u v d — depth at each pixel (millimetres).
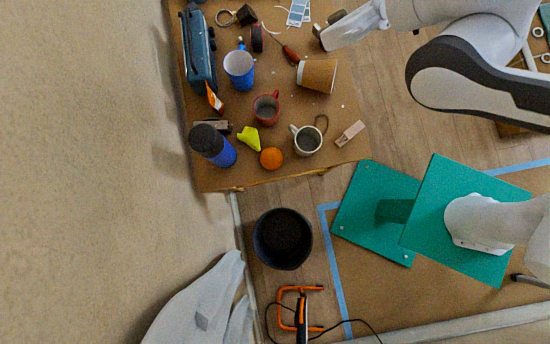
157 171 623
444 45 326
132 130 545
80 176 371
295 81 879
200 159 861
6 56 296
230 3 923
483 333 1328
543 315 1343
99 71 471
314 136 823
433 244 875
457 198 886
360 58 1672
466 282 1490
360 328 1485
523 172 1547
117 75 530
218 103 814
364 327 1484
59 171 336
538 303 1454
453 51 319
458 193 891
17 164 283
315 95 871
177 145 799
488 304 1471
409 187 1553
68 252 324
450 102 347
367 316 1490
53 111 347
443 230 879
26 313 260
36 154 308
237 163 855
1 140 271
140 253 480
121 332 388
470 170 898
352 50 1681
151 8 822
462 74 319
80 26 443
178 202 713
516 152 1563
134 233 475
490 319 1400
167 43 913
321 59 884
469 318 1447
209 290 617
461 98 336
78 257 338
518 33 339
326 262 1535
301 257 1359
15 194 274
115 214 432
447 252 870
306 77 806
